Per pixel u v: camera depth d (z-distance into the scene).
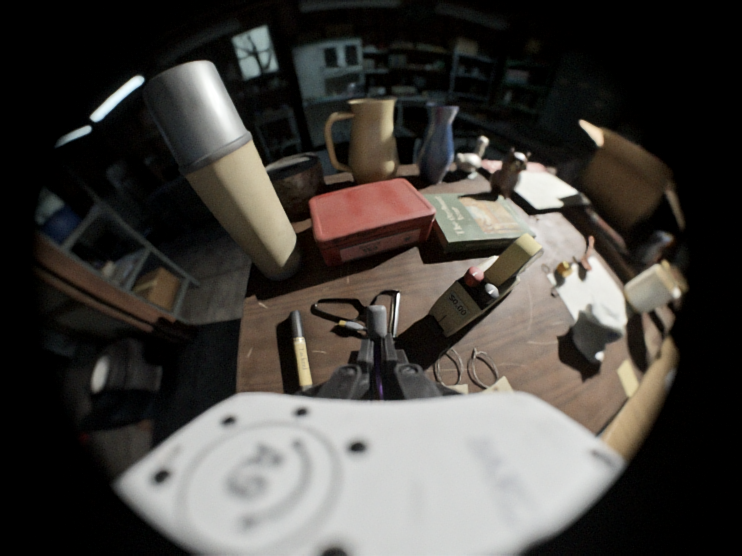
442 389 0.059
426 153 0.365
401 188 0.306
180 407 0.702
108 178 1.561
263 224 0.202
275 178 0.335
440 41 1.640
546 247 0.286
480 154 0.412
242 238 0.202
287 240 0.251
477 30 1.375
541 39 0.890
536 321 0.208
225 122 0.110
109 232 1.708
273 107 2.326
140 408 0.518
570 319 0.197
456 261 0.286
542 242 0.295
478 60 1.711
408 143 1.485
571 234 0.302
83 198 1.214
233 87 1.828
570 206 0.341
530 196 0.359
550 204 0.339
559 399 0.140
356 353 0.101
